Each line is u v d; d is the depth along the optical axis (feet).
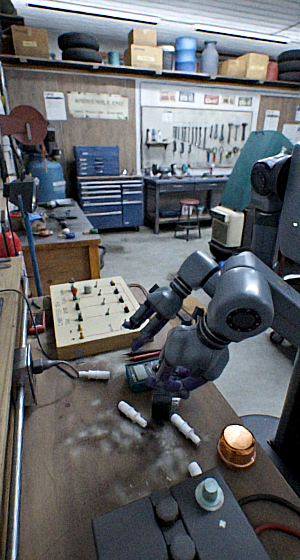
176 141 17.620
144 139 16.939
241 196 10.585
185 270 2.498
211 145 18.476
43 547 1.580
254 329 1.371
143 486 1.865
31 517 1.705
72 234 6.506
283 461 4.176
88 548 1.578
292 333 1.696
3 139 10.401
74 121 15.419
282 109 19.249
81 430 2.218
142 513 1.161
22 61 13.252
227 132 18.506
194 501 1.202
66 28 21.099
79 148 14.775
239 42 23.505
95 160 16.117
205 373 1.633
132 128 16.534
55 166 13.862
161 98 16.462
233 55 25.731
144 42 14.669
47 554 1.554
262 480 1.906
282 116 19.445
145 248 14.988
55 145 14.186
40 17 19.250
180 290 2.502
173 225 19.125
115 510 1.170
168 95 16.527
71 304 3.568
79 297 3.728
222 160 19.134
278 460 4.196
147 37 14.634
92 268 6.788
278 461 4.183
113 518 1.145
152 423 2.280
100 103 15.494
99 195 17.116
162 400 2.247
